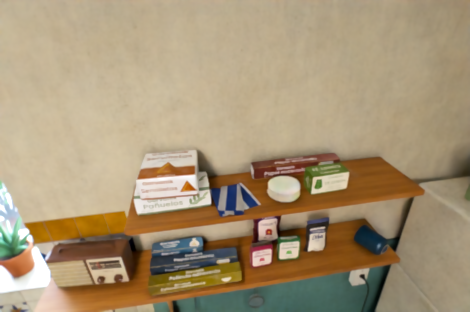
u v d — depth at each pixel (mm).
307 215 1188
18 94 794
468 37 921
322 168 898
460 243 913
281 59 862
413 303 1161
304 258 1065
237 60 844
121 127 886
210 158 988
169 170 789
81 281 965
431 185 1043
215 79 861
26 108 815
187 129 924
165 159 846
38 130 851
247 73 867
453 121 1074
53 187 948
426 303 1089
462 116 1069
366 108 988
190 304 1350
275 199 867
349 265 1026
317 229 1049
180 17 766
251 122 947
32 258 1224
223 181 985
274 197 869
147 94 851
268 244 998
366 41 875
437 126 1073
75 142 886
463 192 996
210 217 819
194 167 802
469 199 951
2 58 746
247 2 774
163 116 891
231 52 830
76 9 720
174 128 915
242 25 800
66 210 998
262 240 1118
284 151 1020
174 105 879
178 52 808
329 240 1141
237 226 1157
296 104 941
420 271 1102
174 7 752
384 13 843
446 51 932
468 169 1208
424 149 1117
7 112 812
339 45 869
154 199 818
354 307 1587
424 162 1150
